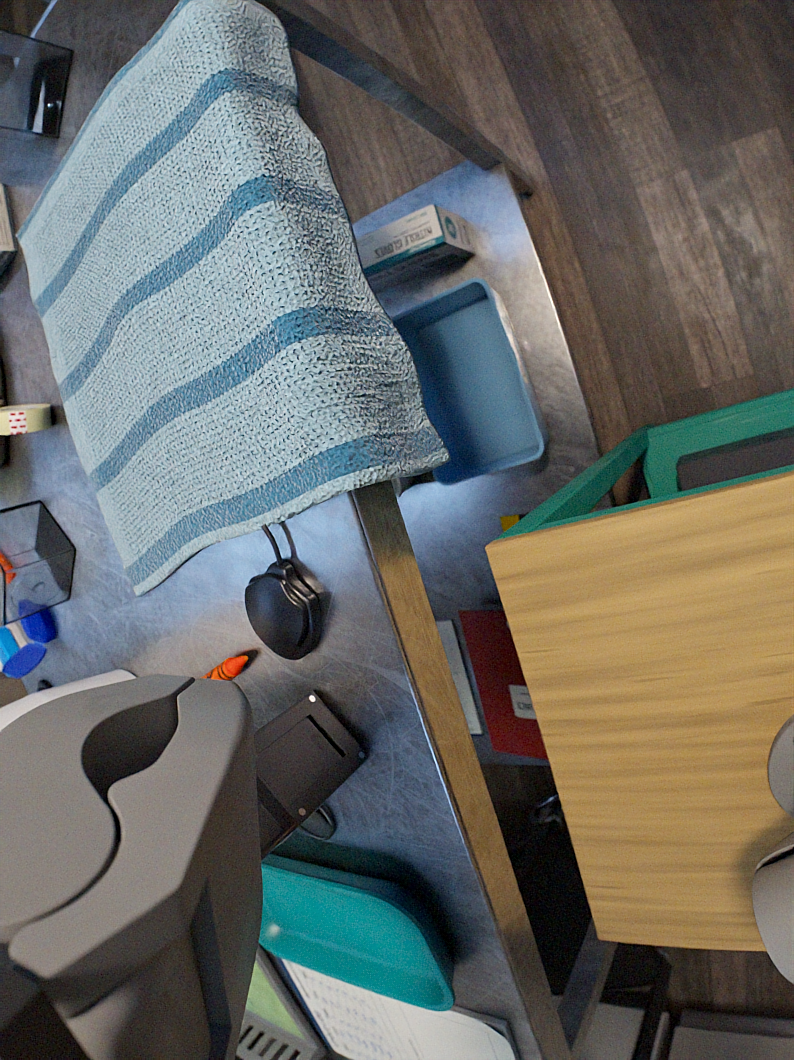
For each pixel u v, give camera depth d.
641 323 0.989
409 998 0.371
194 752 0.123
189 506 0.372
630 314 0.994
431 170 1.110
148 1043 0.072
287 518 0.328
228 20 0.271
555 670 0.372
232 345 0.316
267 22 0.300
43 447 0.484
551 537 0.351
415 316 0.947
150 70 0.297
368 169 1.182
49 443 0.475
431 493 1.091
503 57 0.958
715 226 0.870
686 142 0.848
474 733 1.179
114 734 0.137
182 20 0.269
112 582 0.469
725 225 0.860
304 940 0.464
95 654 0.531
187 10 0.265
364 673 0.333
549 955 1.266
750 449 0.736
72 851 0.086
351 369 0.306
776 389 0.892
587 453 0.916
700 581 0.308
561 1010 0.527
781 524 0.276
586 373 1.069
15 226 0.433
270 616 0.335
